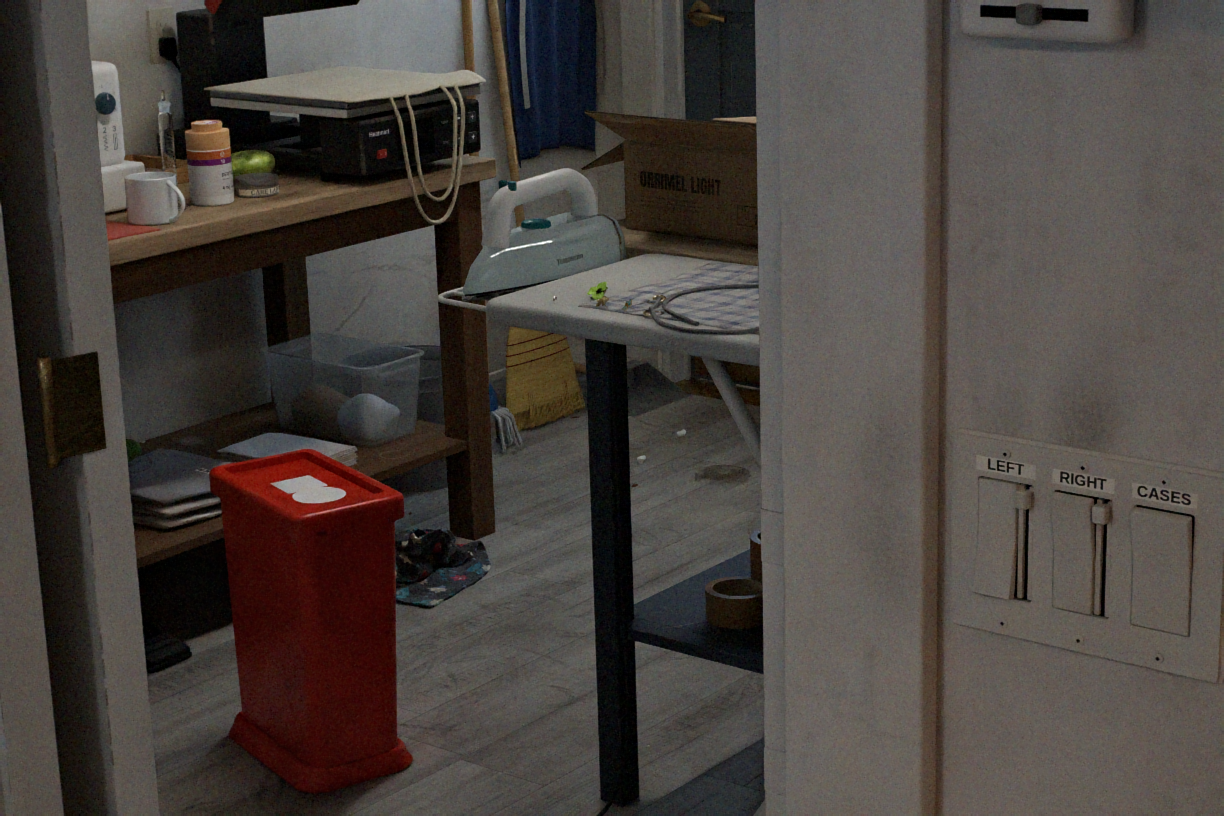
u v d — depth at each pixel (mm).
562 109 5772
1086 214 1174
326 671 3580
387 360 5337
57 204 1988
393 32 5279
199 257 4100
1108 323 1180
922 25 1188
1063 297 1193
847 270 1252
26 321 2084
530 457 5379
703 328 2753
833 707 1327
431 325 5526
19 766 2029
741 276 3023
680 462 5305
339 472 3721
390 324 5412
